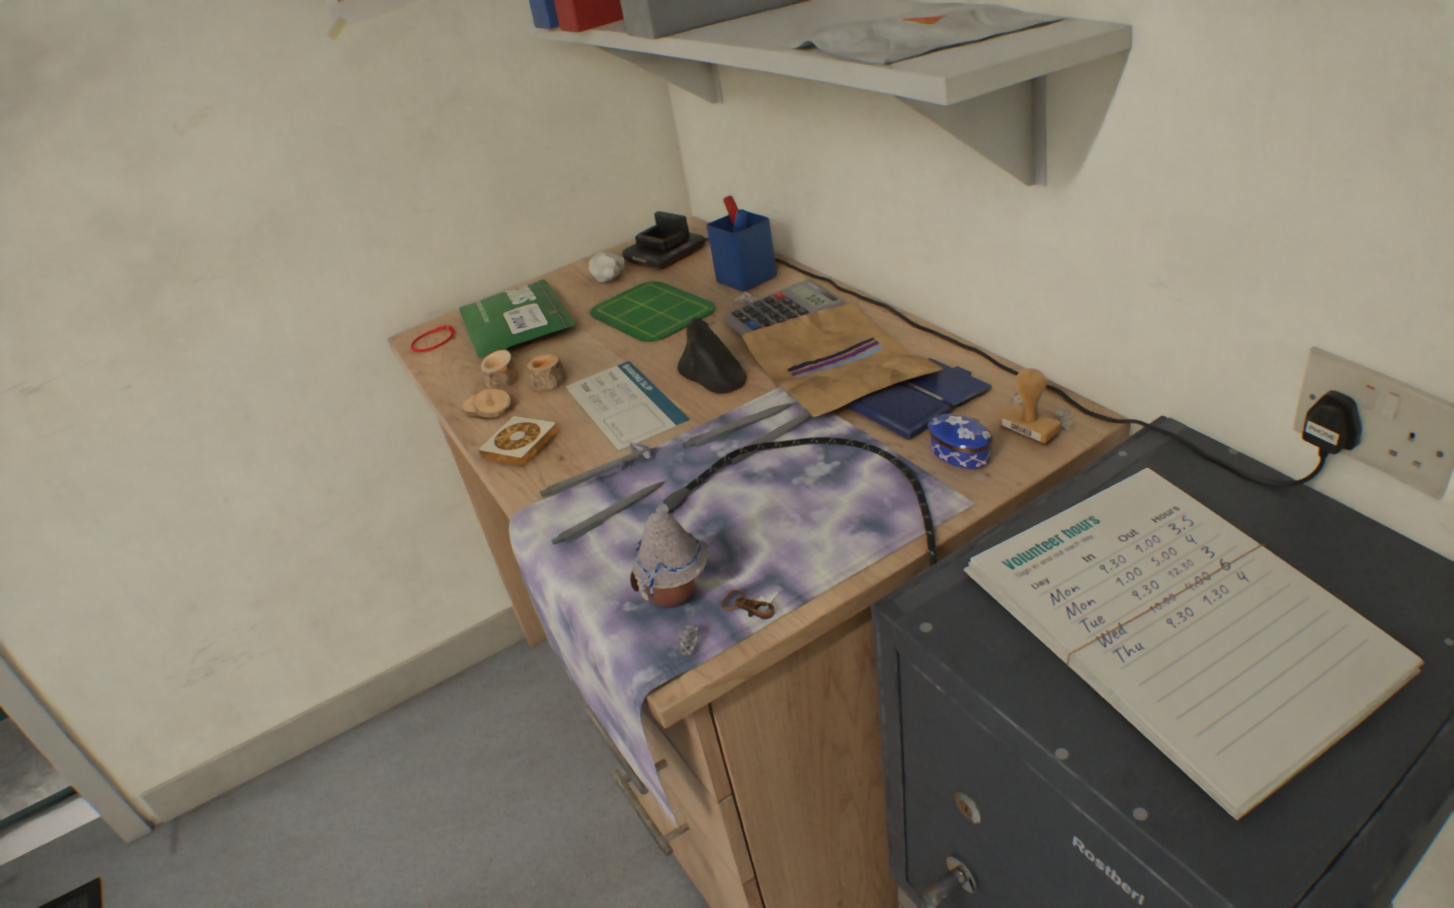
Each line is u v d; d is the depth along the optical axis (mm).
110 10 1045
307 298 1362
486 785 1574
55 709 1384
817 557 855
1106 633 664
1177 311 839
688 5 984
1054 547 751
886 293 1255
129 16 1062
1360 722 566
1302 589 658
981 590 744
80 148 1096
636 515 953
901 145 1090
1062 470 910
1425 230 593
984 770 701
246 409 1379
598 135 1507
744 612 811
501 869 1426
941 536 851
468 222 1453
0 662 1286
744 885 952
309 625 1597
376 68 1272
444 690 1782
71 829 1587
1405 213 601
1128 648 649
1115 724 613
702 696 756
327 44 1219
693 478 990
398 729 1712
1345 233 653
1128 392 941
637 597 848
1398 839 491
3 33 983
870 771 980
